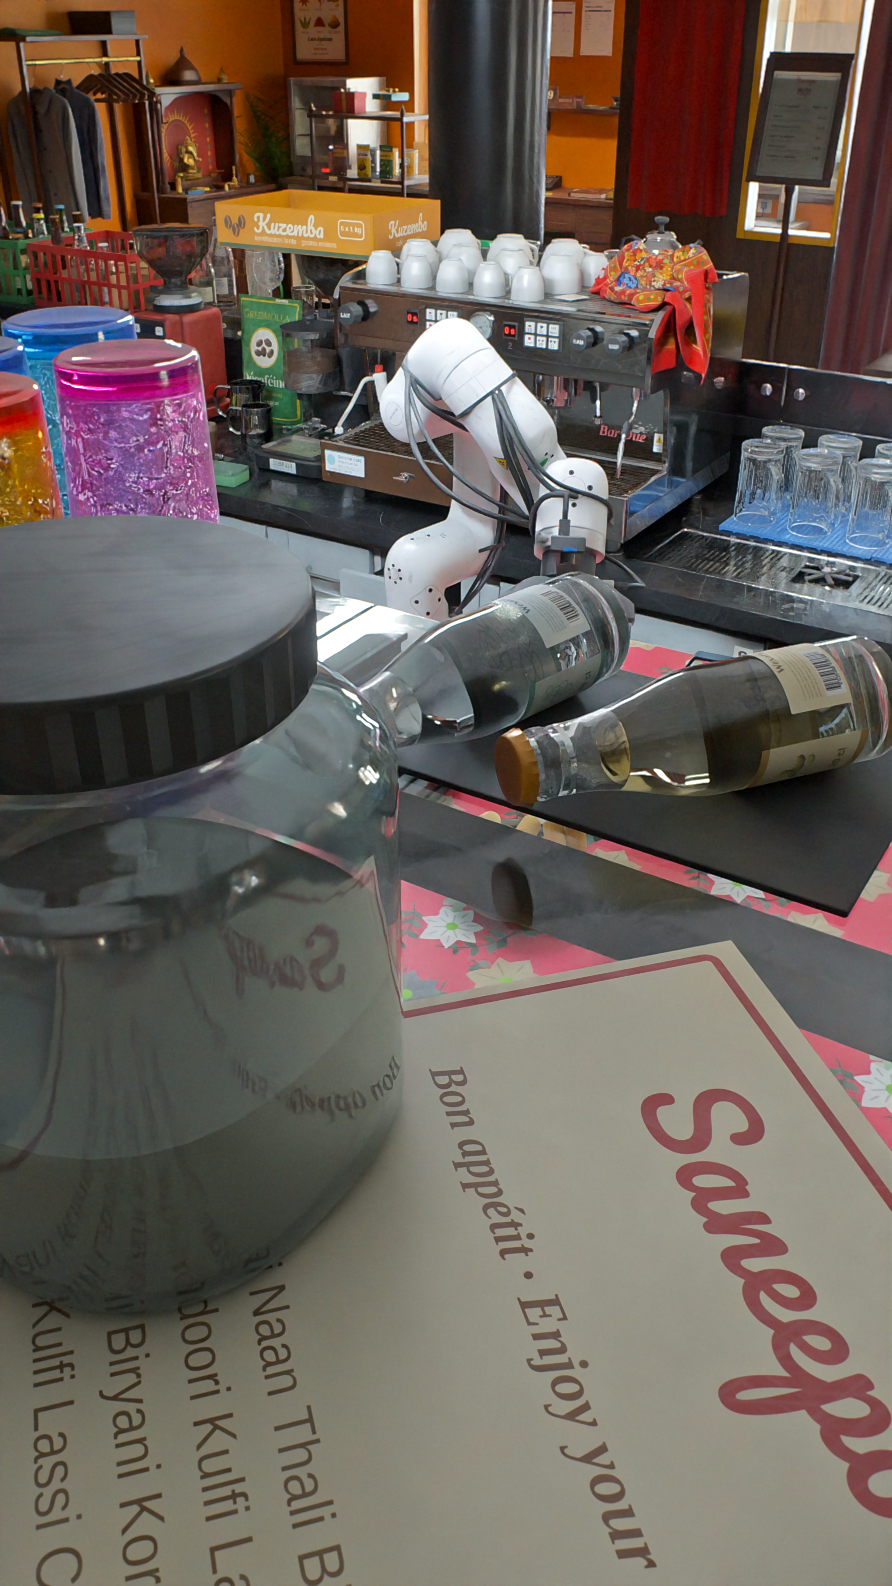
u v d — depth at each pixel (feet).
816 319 19.372
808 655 1.711
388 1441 0.956
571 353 7.428
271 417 10.375
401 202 9.043
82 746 0.832
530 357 7.580
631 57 19.100
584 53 25.213
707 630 7.428
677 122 19.126
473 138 10.056
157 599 0.953
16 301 12.035
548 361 7.529
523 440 4.466
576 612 1.879
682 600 7.314
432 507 8.594
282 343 10.045
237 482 8.955
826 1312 1.052
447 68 9.897
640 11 18.662
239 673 0.875
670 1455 0.947
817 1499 0.917
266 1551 0.885
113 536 1.068
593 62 25.207
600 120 25.646
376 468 8.262
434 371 4.651
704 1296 1.066
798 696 1.664
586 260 8.032
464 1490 0.924
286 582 0.982
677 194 19.588
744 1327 1.040
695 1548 0.888
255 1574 0.872
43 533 1.074
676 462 7.912
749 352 20.145
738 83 18.469
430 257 8.308
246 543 1.054
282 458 9.105
